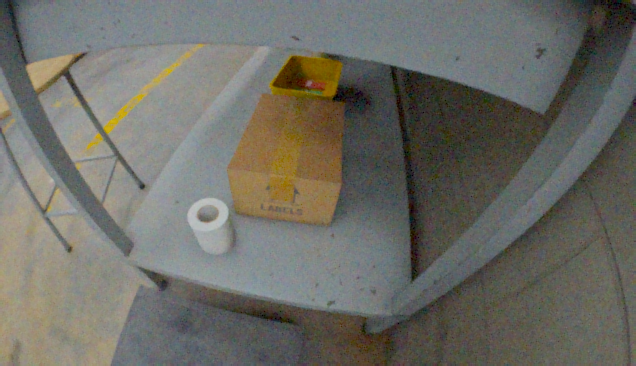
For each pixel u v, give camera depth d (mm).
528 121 306
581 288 171
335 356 670
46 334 554
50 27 169
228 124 864
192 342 438
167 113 1296
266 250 596
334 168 547
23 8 138
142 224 605
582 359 130
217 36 187
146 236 586
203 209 535
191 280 544
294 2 160
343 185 734
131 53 1859
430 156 704
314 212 605
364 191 726
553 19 116
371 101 1023
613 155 151
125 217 889
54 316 604
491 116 413
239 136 829
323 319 739
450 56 170
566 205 221
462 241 326
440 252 541
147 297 480
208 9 169
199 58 1744
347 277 570
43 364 482
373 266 590
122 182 989
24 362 452
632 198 123
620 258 128
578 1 92
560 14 110
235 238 608
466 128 510
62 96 1435
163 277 732
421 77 863
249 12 169
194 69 1625
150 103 1354
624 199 134
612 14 74
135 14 171
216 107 924
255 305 750
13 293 597
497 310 305
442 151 626
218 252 571
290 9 165
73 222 842
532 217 226
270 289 540
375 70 1222
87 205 401
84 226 840
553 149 178
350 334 713
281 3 162
